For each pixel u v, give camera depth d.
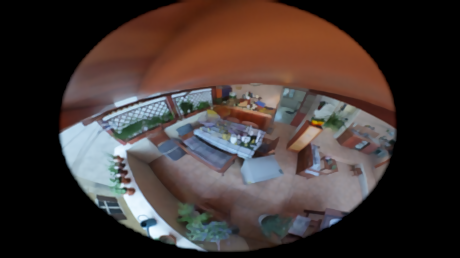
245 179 1.257
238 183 1.393
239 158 2.029
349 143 1.663
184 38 0.062
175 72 0.121
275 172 0.948
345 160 1.363
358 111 1.303
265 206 0.855
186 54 0.083
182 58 0.091
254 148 1.493
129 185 0.509
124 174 0.612
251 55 0.054
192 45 0.068
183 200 0.950
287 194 1.012
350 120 1.685
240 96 3.414
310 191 1.045
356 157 1.215
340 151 1.713
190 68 0.099
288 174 1.464
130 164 0.883
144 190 0.589
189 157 2.007
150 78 0.208
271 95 2.695
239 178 1.506
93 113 0.272
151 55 0.100
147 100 1.321
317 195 0.875
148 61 0.124
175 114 2.105
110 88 0.184
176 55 0.092
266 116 2.541
